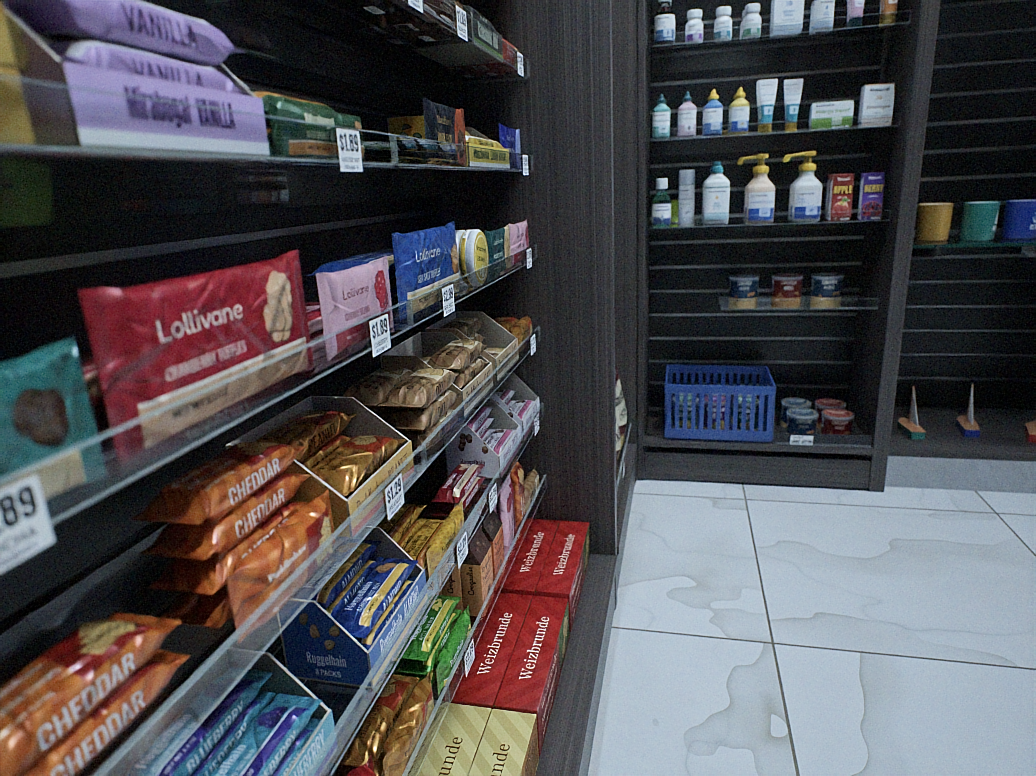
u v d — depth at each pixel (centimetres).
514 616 106.6
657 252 209.6
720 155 197.6
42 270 48.5
